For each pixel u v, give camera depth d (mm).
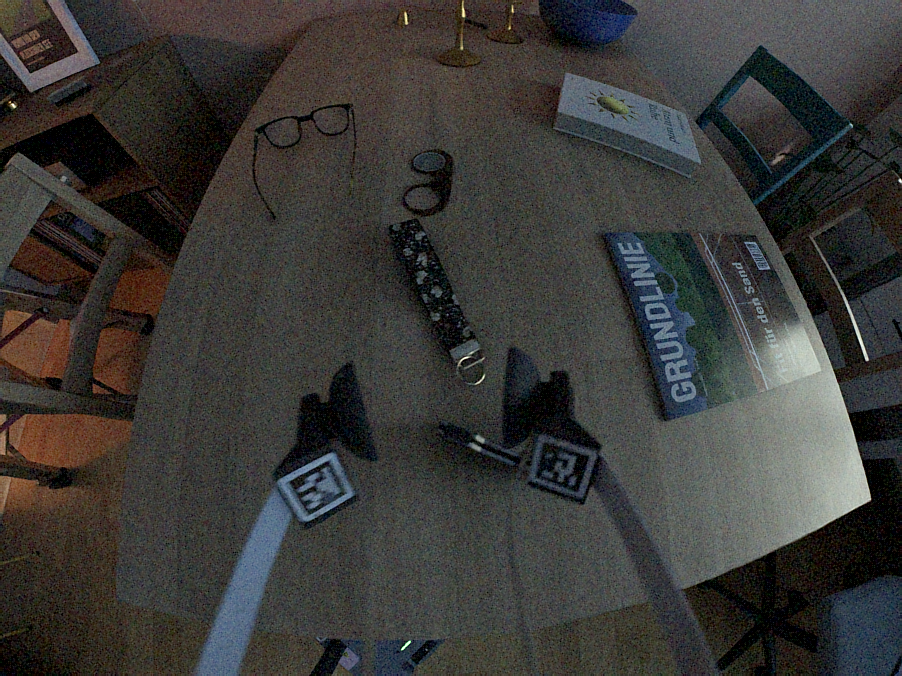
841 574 724
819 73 653
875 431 908
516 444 107
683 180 376
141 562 178
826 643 349
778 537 202
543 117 408
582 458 80
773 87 502
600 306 287
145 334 1012
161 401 234
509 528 64
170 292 278
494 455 193
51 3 348
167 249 964
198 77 683
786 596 716
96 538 710
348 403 98
